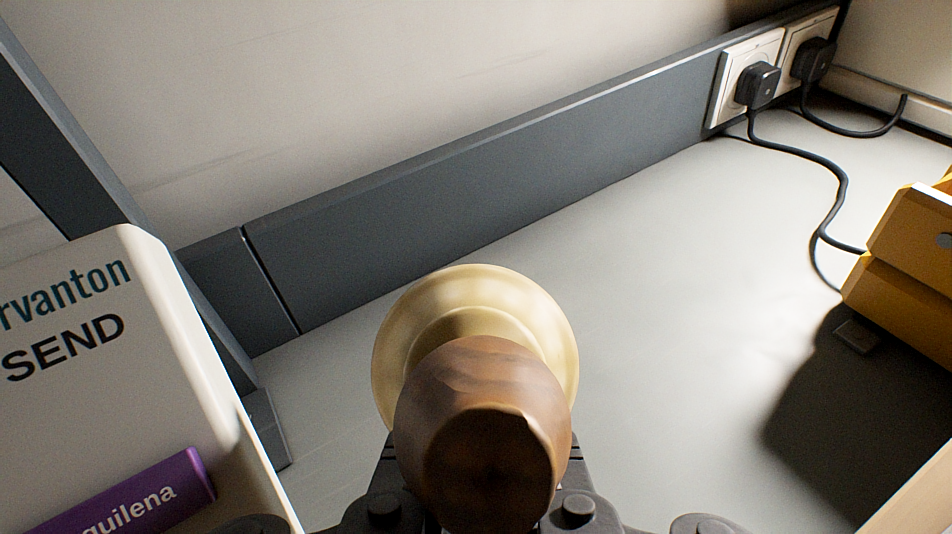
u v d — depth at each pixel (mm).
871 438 321
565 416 64
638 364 372
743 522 293
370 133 386
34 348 163
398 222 401
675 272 433
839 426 328
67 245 172
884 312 355
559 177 473
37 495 157
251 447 186
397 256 421
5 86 208
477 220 447
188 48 293
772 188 502
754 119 592
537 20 408
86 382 165
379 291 433
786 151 543
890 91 549
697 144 565
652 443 329
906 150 528
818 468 311
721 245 451
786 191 497
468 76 403
